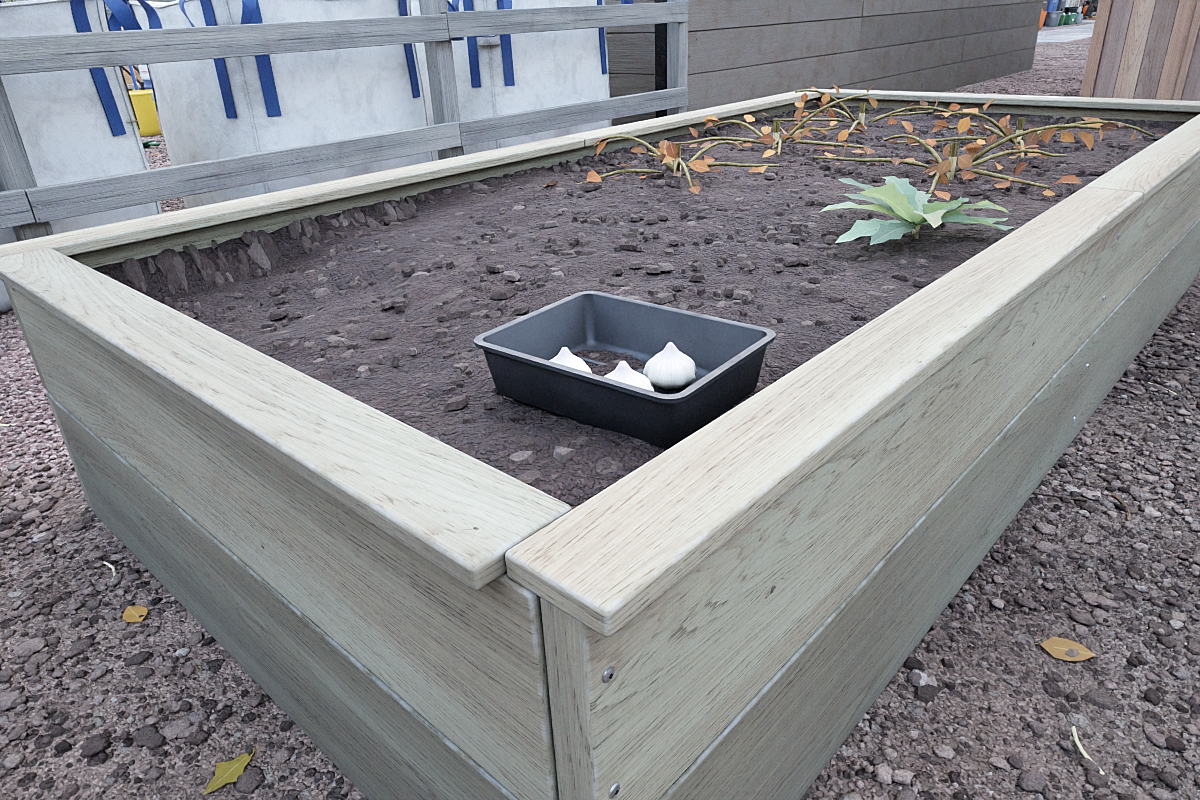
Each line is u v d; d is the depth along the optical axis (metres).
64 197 2.183
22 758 0.900
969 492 0.985
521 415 0.768
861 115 2.273
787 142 2.152
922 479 0.827
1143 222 1.368
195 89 2.795
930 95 2.432
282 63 2.710
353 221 1.526
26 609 1.135
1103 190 1.219
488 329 0.997
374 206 1.570
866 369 0.673
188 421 0.795
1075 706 0.906
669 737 0.554
